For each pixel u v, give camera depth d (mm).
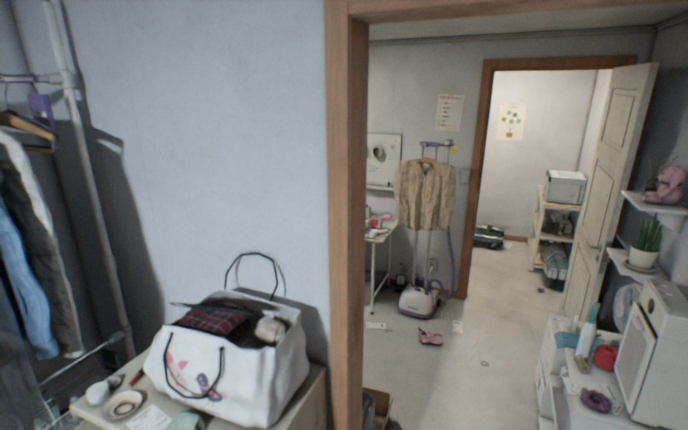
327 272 1094
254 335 1090
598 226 2379
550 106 4237
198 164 1170
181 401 1015
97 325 1738
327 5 846
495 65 2838
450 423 2261
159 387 1073
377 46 3158
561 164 4371
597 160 2655
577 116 4162
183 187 1228
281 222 1106
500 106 4443
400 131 3302
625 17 2109
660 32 2360
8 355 957
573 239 3787
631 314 1532
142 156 1262
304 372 1086
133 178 1315
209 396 958
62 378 1623
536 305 3446
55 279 1035
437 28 2474
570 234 3908
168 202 1280
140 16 1084
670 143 1994
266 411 924
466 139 3098
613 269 2611
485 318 3263
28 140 1393
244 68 996
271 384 933
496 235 4648
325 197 1017
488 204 4850
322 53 896
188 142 1158
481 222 4959
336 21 849
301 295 1163
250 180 1105
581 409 1486
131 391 1085
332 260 1060
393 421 2277
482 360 2770
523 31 2657
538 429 2217
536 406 2374
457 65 2954
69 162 1438
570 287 2914
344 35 851
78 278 1630
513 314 3316
